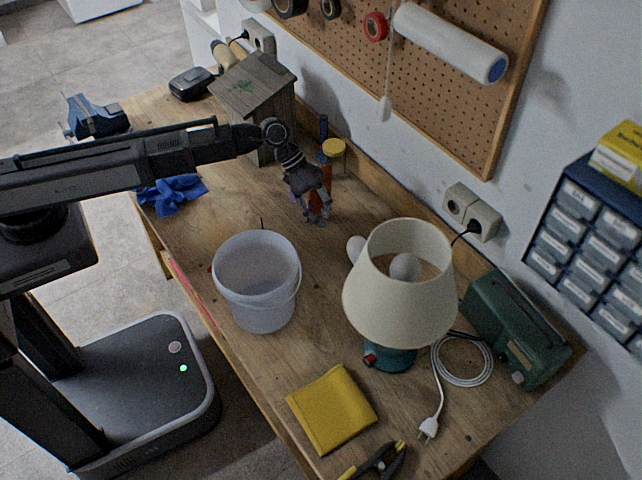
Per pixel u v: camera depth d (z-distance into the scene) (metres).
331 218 1.479
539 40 0.877
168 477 1.897
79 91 3.412
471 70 0.869
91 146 1.103
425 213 1.367
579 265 0.838
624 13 0.738
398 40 1.143
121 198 2.791
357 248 1.342
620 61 0.777
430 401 1.141
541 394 1.147
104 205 2.760
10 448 1.965
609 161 0.747
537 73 0.912
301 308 1.294
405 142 1.343
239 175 1.593
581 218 0.791
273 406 1.140
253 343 1.235
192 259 1.393
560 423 1.349
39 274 1.165
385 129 1.391
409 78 1.174
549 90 0.908
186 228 1.462
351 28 1.266
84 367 1.897
